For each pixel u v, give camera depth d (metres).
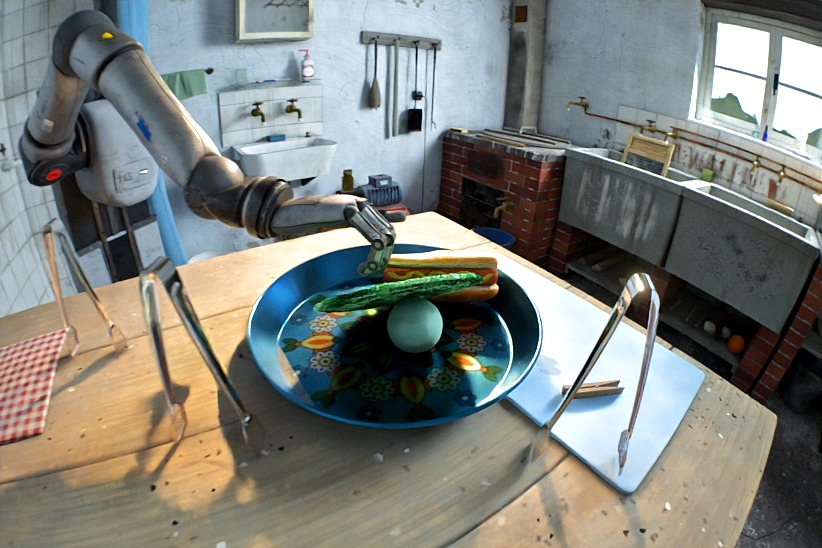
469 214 2.534
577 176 1.940
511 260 0.612
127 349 0.380
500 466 0.280
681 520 0.206
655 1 1.573
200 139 0.338
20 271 1.168
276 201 0.340
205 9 1.423
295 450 0.290
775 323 1.094
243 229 2.106
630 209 1.701
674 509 0.217
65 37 0.256
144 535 0.195
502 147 2.126
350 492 0.258
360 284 0.529
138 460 0.253
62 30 0.252
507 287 0.468
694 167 1.767
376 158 2.383
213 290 0.510
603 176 1.790
